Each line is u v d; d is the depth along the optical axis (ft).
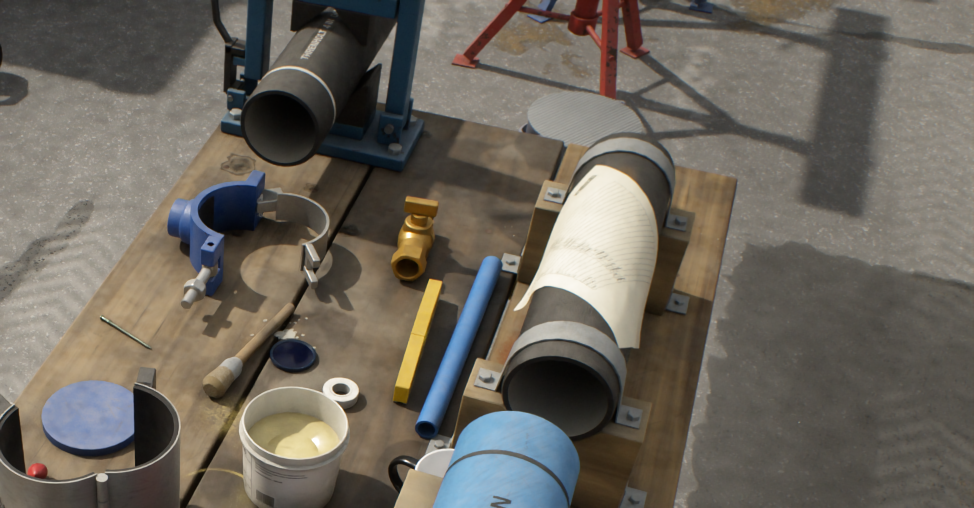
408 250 5.737
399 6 6.014
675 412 5.253
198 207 5.810
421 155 6.557
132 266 5.893
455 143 6.638
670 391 5.341
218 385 5.211
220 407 5.247
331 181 6.386
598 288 4.661
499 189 6.352
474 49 12.329
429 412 5.102
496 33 12.139
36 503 4.166
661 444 5.123
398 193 6.320
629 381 5.381
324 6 6.161
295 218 6.037
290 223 6.137
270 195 6.022
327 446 4.804
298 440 4.837
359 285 5.813
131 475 4.138
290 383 5.353
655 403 5.289
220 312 5.669
